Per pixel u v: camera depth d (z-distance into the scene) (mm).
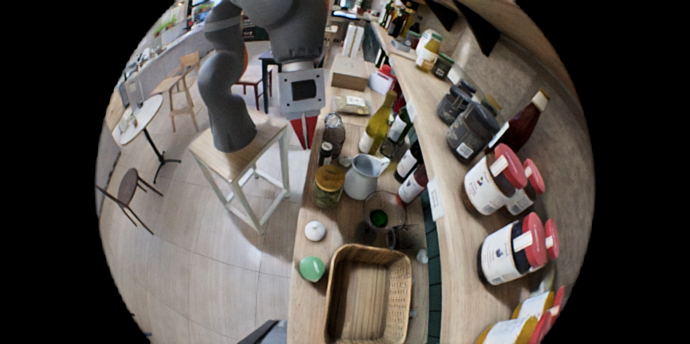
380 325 453
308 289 483
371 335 432
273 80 2419
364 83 998
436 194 256
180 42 1654
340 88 1028
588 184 75
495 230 235
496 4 87
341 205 645
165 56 1456
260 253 1262
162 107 1770
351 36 1071
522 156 284
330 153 641
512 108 302
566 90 96
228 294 1029
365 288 511
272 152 1744
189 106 1397
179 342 577
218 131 674
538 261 103
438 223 241
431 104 382
